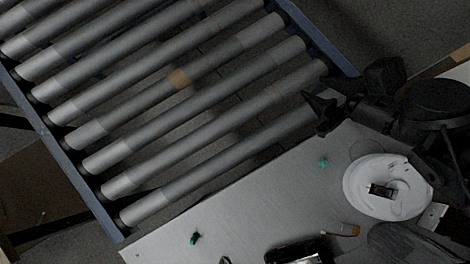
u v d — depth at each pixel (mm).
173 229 569
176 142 597
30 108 636
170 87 610
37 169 1262
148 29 628
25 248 1224
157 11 1216
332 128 426
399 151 551
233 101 1488
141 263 566
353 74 584
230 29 1538
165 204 584
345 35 1480
